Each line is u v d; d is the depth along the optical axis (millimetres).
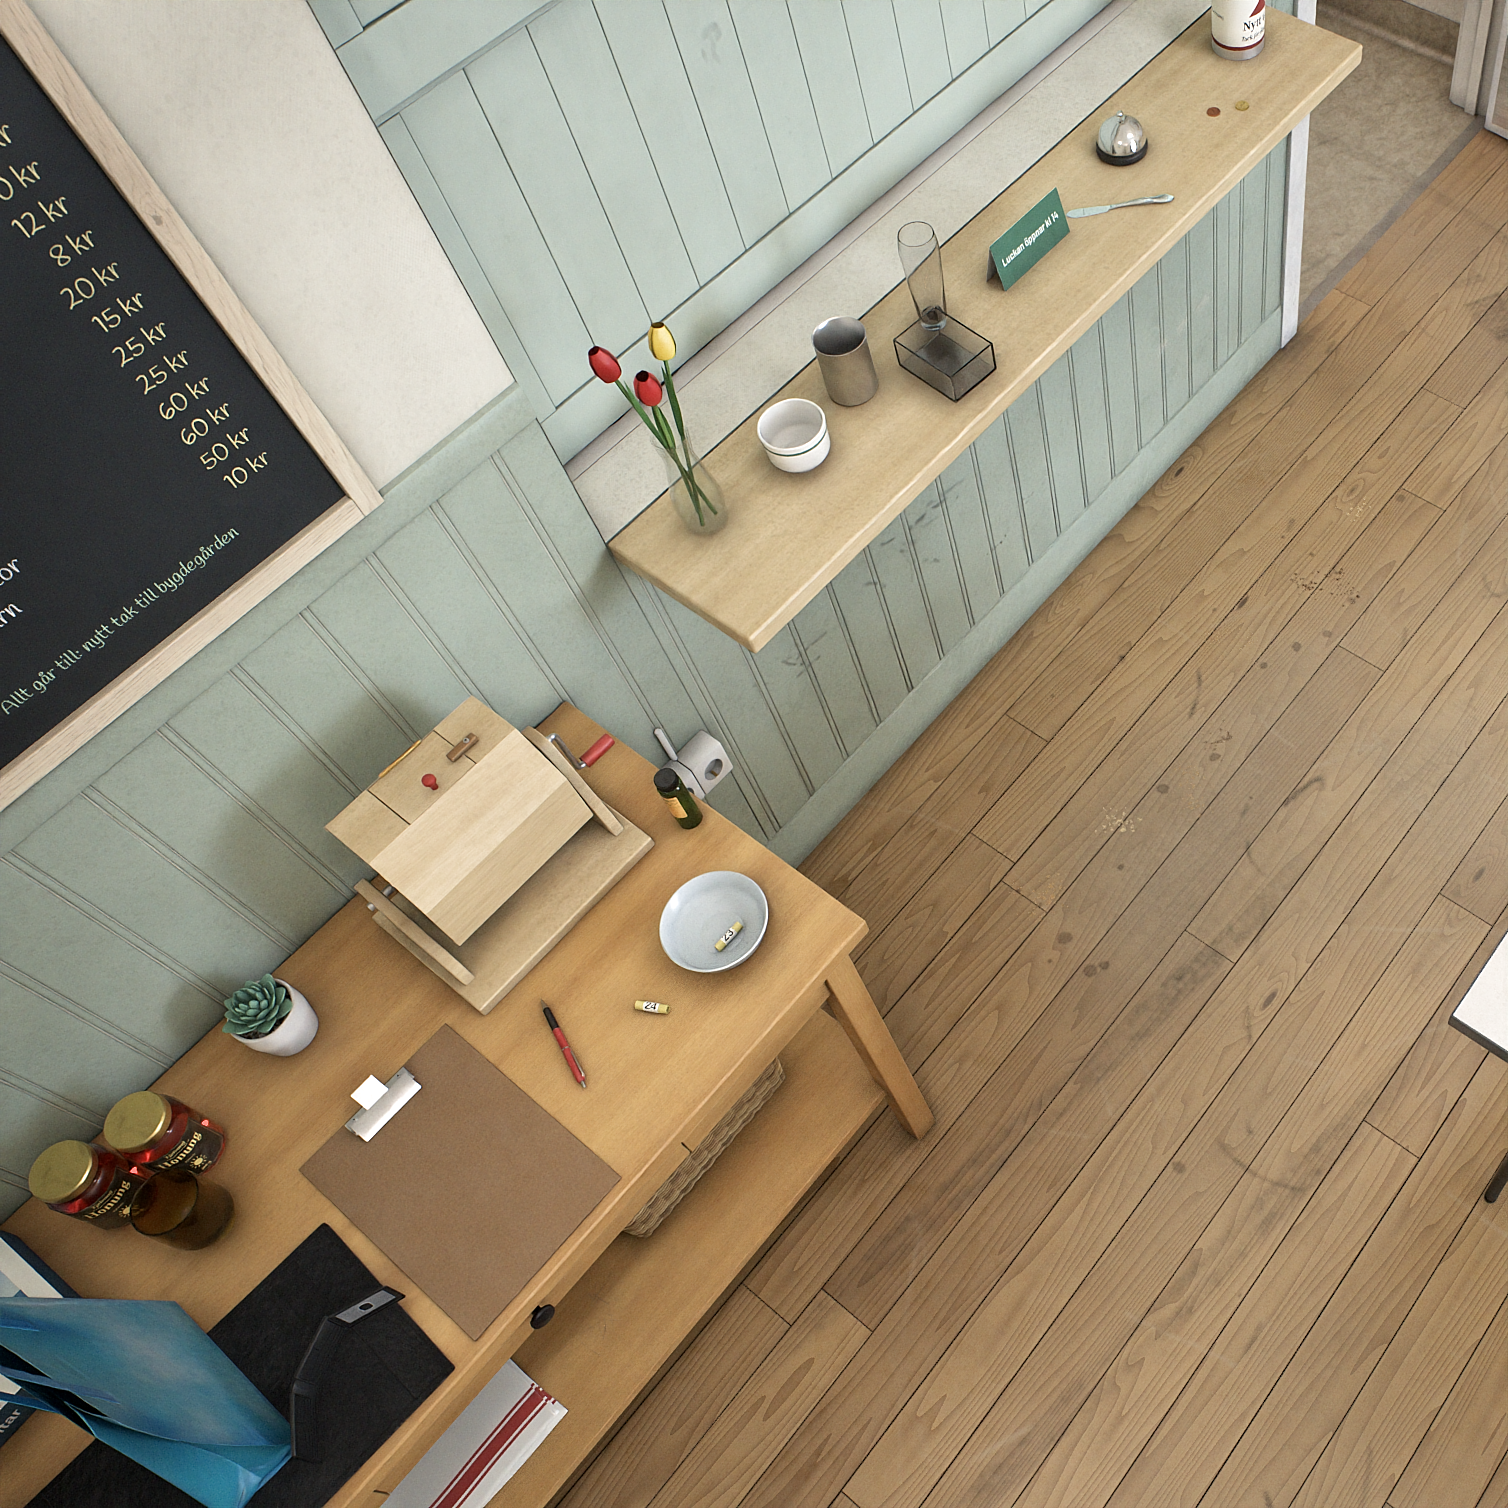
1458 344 3288
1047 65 2343
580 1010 1748
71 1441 1529
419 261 1481
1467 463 3114
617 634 1992
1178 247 2712
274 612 1535
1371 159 3601
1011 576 2818
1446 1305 2278
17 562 1297
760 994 1751
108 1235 1633
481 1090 1700
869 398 1992
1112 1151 2413
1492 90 3544
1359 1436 2190
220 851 1638
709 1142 2128
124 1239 1631
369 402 1514
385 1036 1739
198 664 1494
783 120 1968
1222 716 2821
